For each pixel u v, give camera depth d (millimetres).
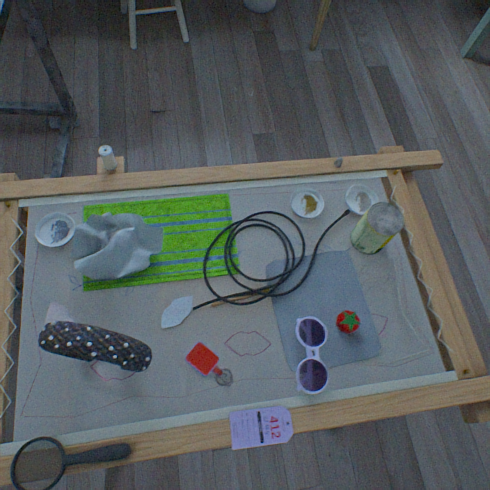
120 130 1930
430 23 2469
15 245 825
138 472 1365
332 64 2245
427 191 1952
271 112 2064
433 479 1441
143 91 2040
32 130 1883
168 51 2170
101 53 2118
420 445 1483
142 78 2075
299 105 2099
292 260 857
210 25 2281
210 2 2359
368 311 832
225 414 730
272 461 1416
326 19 2394
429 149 2060
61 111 1811
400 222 814
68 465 662
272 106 2080
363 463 1440
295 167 959
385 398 762
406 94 2204
